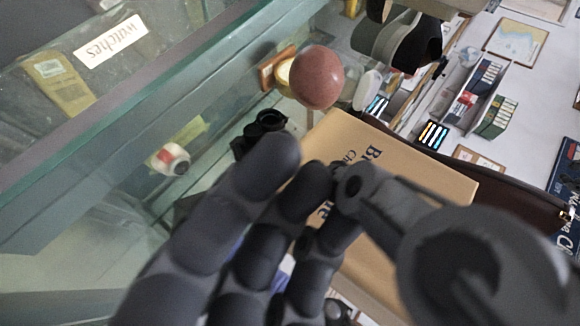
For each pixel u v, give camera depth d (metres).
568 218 0.364
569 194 2.355
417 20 0.485
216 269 0.062
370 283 0.262
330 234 0.077
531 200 0.381
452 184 0.342
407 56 0.450
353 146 0.369
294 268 0.081
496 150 2.616
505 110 2.556
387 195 0.056
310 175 0.072
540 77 3.058
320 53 0.202
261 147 0.059
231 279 0.070
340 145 0.368
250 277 0.071
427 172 0.351
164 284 0.050
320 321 0.078
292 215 0.076
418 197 0.053
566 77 3.045
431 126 2.642
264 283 0.073
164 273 0.053
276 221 0.077
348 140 0.375
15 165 0.123
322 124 0.389
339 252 0.081
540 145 2.627
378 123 0.486
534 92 2.954
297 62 0.208
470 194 0.335
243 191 0.062
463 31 3.246
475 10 0.317
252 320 0.062
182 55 0.155
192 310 0.051
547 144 2.630
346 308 0.182
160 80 0.141
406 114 2.595
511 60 2.902
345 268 0.269
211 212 0.060
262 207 0.067
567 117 2.778
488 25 3.530
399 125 2.370
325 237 0.078
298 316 0.075
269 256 0.074
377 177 0.060
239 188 0.062
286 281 0.191
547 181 2.443
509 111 2.549
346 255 0.278
